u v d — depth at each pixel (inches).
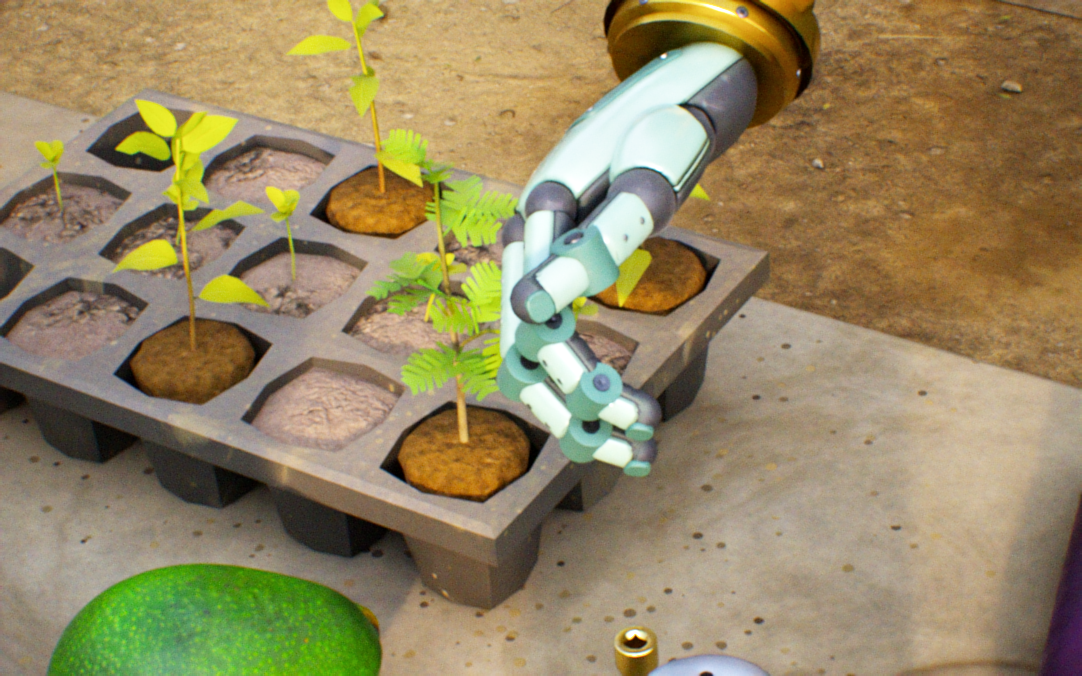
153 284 33.14
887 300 88.05
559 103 102.16
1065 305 87.00
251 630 26.44
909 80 101.79
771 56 27.39
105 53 109.56
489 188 34.59
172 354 31.46
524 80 104.14
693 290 32.06
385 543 31.29
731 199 94.72
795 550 30.55
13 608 30.71
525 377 25.44
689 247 32.98
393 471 29.71
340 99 103.82
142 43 110.08
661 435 32.78
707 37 27.31
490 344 31.33
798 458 32.12
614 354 31.18
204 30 110.53
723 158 97.45
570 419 25.37
